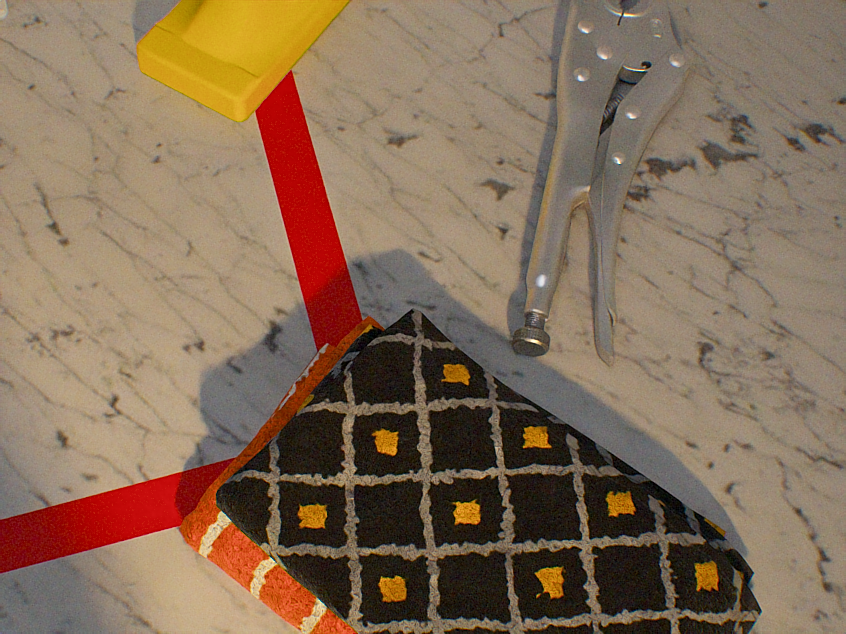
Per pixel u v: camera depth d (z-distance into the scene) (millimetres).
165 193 579
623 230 571
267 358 538
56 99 606
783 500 508
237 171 585
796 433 522
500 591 458
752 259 564
